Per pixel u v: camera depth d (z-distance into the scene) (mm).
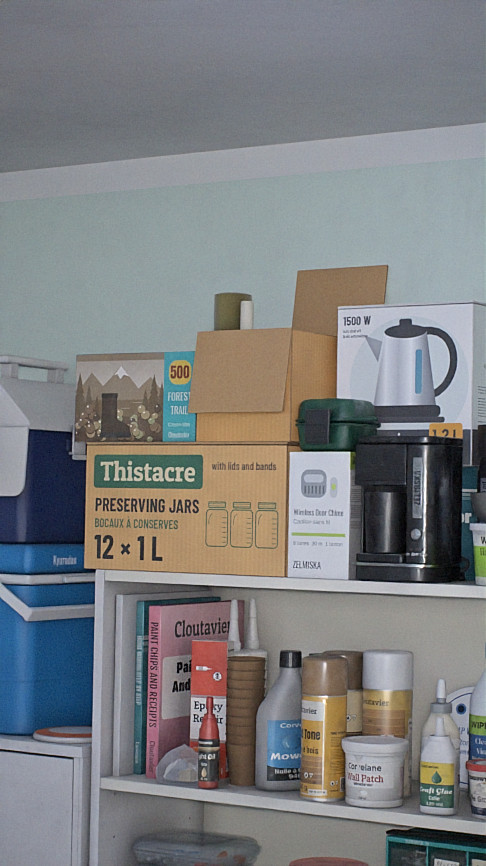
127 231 3121
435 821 2446
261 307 2971
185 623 2801
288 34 2273
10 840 2806
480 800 2437
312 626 2885
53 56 2408
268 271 2967
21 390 2932
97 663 2751
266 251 2971
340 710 2569
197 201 3047
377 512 2507
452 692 2752
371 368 2650
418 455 2482
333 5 2138
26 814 2791
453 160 2799
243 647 2941
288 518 2601
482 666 2727
